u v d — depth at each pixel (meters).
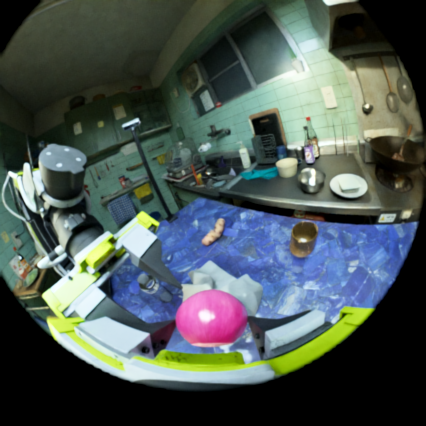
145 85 1.908
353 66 0.194
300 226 0.251
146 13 0.621
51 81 0.637
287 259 0.233
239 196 0.620
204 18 0.717
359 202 0.186
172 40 1.145
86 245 0.079
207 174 1.422
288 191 0.473
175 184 1.318
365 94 0.215
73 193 0.095
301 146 0.687
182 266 0.345
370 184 0.183
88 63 0.881
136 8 0.503
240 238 0.391
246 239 0.375
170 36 1.129
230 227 0.466
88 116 1.188
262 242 0.334
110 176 1.605
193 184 1.272
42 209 0.070
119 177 1.570
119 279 0.302
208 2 0.566
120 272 0.339
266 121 0.804
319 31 0.215
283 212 0.602
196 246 0.425
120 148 1.591
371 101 0.195
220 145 1.355
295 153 0.703
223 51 0.893
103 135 1.324
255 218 0.457
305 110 0.599
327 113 0.486
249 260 0.291
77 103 1.086
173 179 1.467
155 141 2.030
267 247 0.306
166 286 0.271
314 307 0.070
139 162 1.873
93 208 1.411
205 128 1.423
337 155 0.490
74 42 0.458
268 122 0.795
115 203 1.406
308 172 0.440
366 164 0.284
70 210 0.095
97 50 0.786
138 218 0.161
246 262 0.288
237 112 1.026
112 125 1.390
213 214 0.597
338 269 0.108
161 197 0.645
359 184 0.213
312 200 0.348
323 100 0.474
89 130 1.209
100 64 1.040
